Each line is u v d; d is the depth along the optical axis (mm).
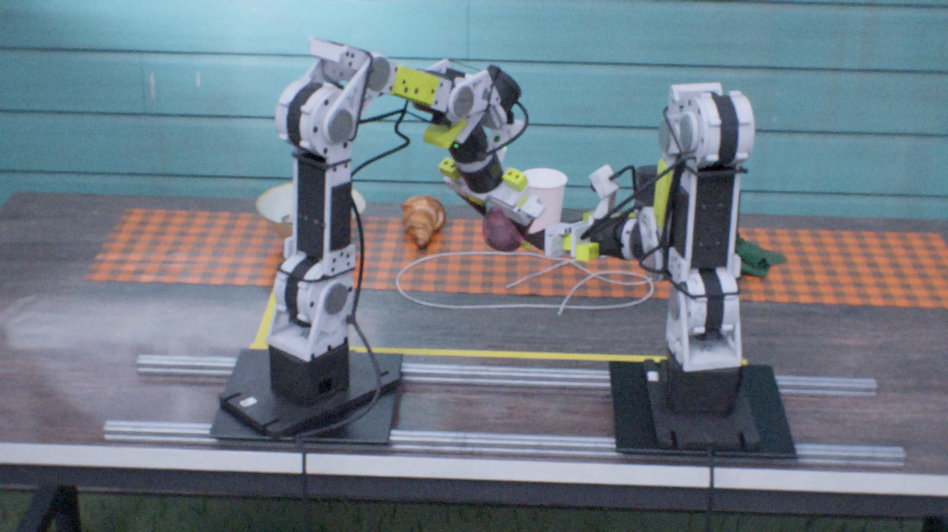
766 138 2714
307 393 1890
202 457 1872
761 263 2358
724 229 1839
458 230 2480
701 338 1868
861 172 2736
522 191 2080
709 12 2611
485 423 1936
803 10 2606
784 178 2746
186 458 1873
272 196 2441
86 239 2425
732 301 1847
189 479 1899
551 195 2427
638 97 2685
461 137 2003
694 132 1760
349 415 1898
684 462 1861
